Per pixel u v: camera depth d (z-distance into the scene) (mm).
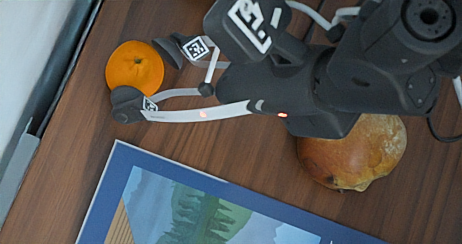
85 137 703
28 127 831
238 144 702
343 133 516
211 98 711
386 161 655
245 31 487
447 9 385
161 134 704
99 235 677
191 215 681
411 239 684
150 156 692
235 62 507
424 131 706
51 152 700
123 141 702
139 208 682
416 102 444
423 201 692
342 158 648
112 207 682
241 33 486
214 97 712
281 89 509
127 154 693
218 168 697
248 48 488
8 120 685
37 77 752
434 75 450
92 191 692
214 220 680
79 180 694
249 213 682
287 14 501
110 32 725
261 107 528
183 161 699
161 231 678
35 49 663
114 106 665
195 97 712
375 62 414
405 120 708
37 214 688
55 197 691
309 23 728
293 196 692
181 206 683
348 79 454
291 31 726
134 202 683
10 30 519
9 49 545
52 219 687
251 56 490
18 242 682
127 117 661
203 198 684
